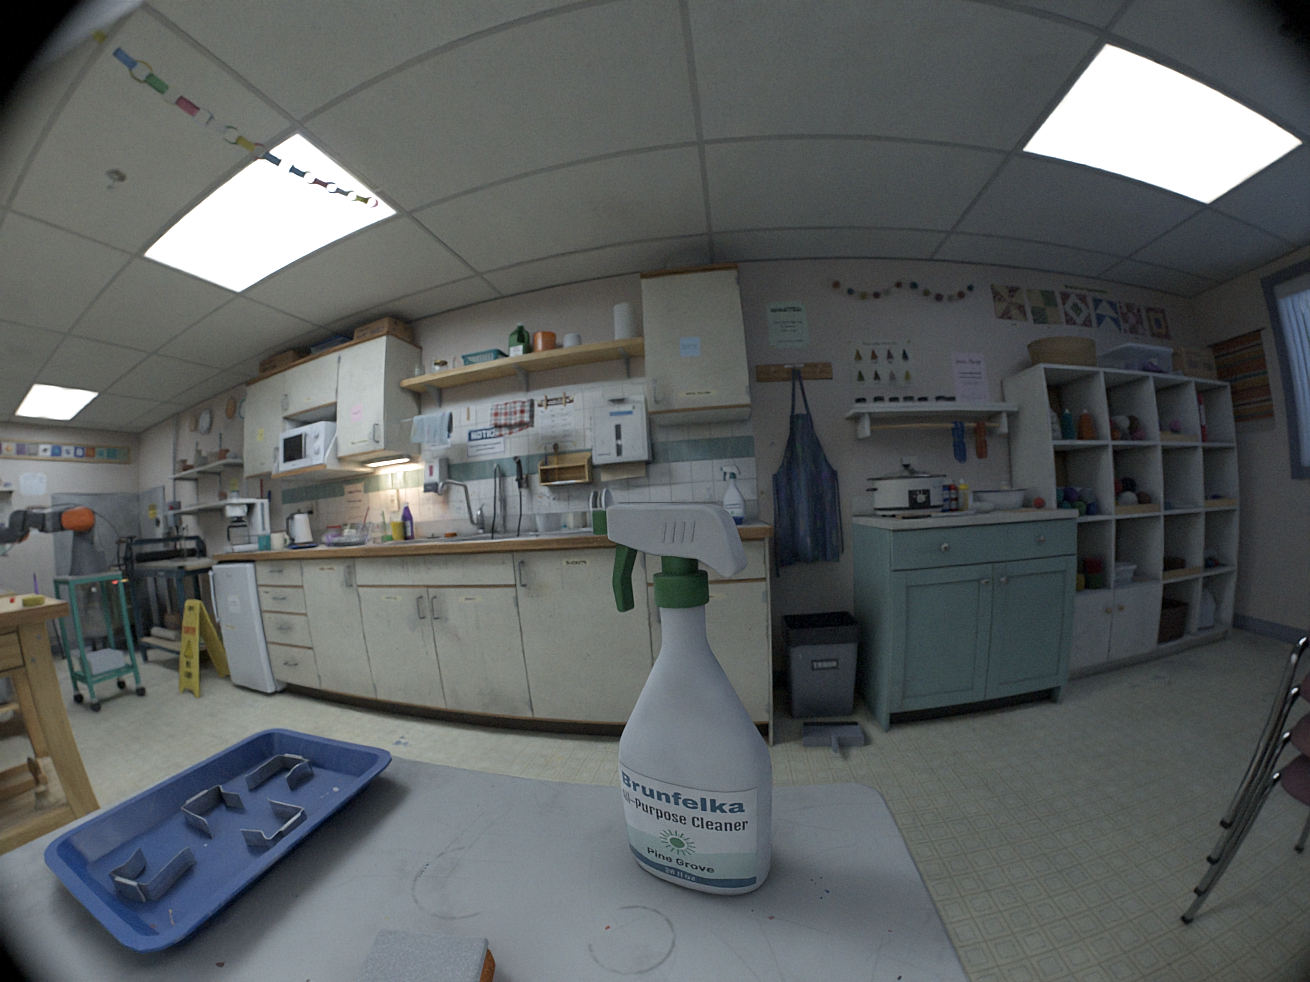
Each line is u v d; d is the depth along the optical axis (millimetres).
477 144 1109
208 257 1173
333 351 2094
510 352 2147
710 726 240
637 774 254
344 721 1792
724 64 889
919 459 2063
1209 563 1567
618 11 693
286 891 191
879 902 210
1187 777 792
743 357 1825
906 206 1544
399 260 1695
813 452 2082
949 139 1097
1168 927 408
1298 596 1147
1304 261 818
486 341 2309
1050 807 938
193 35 342
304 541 2205
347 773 350
